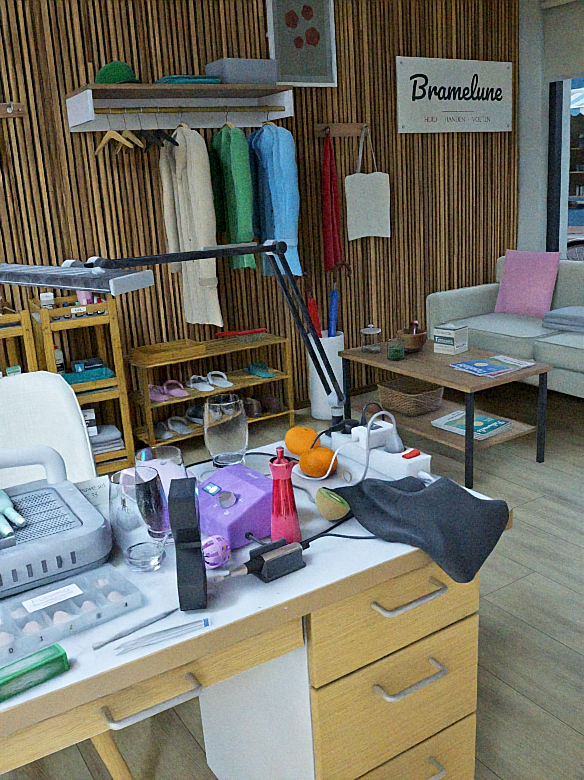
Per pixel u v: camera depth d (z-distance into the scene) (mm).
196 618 908
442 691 1189
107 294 3519
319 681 1036
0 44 3043
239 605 931
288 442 1416
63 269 983
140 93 3209
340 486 1272
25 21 3102
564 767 1583
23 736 810
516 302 4343
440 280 4650
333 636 1032
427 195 4459
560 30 4327
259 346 3663
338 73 3939
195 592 907
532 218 4824
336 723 1072
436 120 4319
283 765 1189
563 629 2070
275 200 3546
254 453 1446
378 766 1151
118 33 3292
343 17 3891
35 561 976
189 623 883
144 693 884
